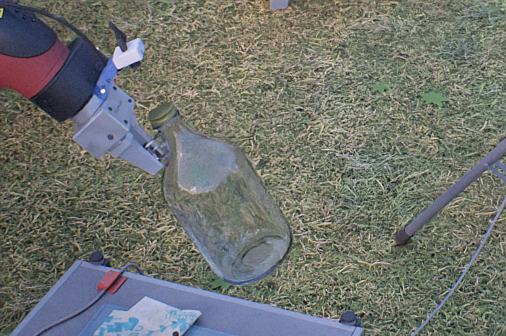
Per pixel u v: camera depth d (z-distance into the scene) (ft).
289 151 11.372
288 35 13.169
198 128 11.702
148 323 6.447
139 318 6.493
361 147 11.419
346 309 9.565
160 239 10.301
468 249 10.168
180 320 6.410
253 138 11.554
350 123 11.758
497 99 12.014
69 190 10.885
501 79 12.414
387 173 11.072
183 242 10.229
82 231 10.396
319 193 10.815
